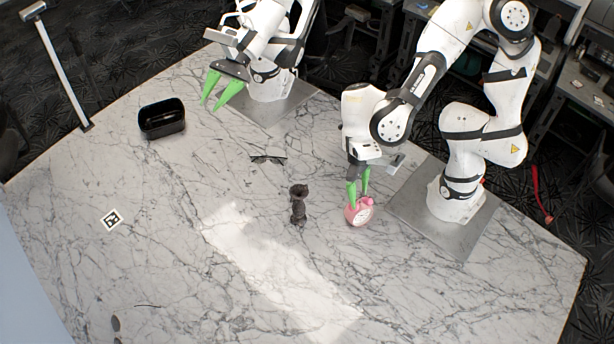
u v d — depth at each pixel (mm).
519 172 2463
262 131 1404
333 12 3447
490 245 1120
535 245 1115
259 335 954
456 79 3086
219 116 1453
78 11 4040
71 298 984
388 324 975
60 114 2797
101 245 1100
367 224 1167
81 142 1373
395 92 862
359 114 940
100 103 2036
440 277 1057
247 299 1015
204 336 947
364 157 947
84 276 1031
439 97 2923
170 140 1375
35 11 963
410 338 949
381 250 1113
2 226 1002
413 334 956
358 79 3029
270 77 1407
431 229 1143
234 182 1259
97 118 1457
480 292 1024
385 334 958
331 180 1269
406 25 2481
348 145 981
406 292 1031
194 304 1001
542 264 1072
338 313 995
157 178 1265
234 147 1354
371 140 982
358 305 1009
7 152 1868
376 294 1028
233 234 1140
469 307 998
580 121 2535
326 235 1142
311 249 1113
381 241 1131
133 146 1357
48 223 1140
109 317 960
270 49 1018
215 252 1101
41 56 3414
